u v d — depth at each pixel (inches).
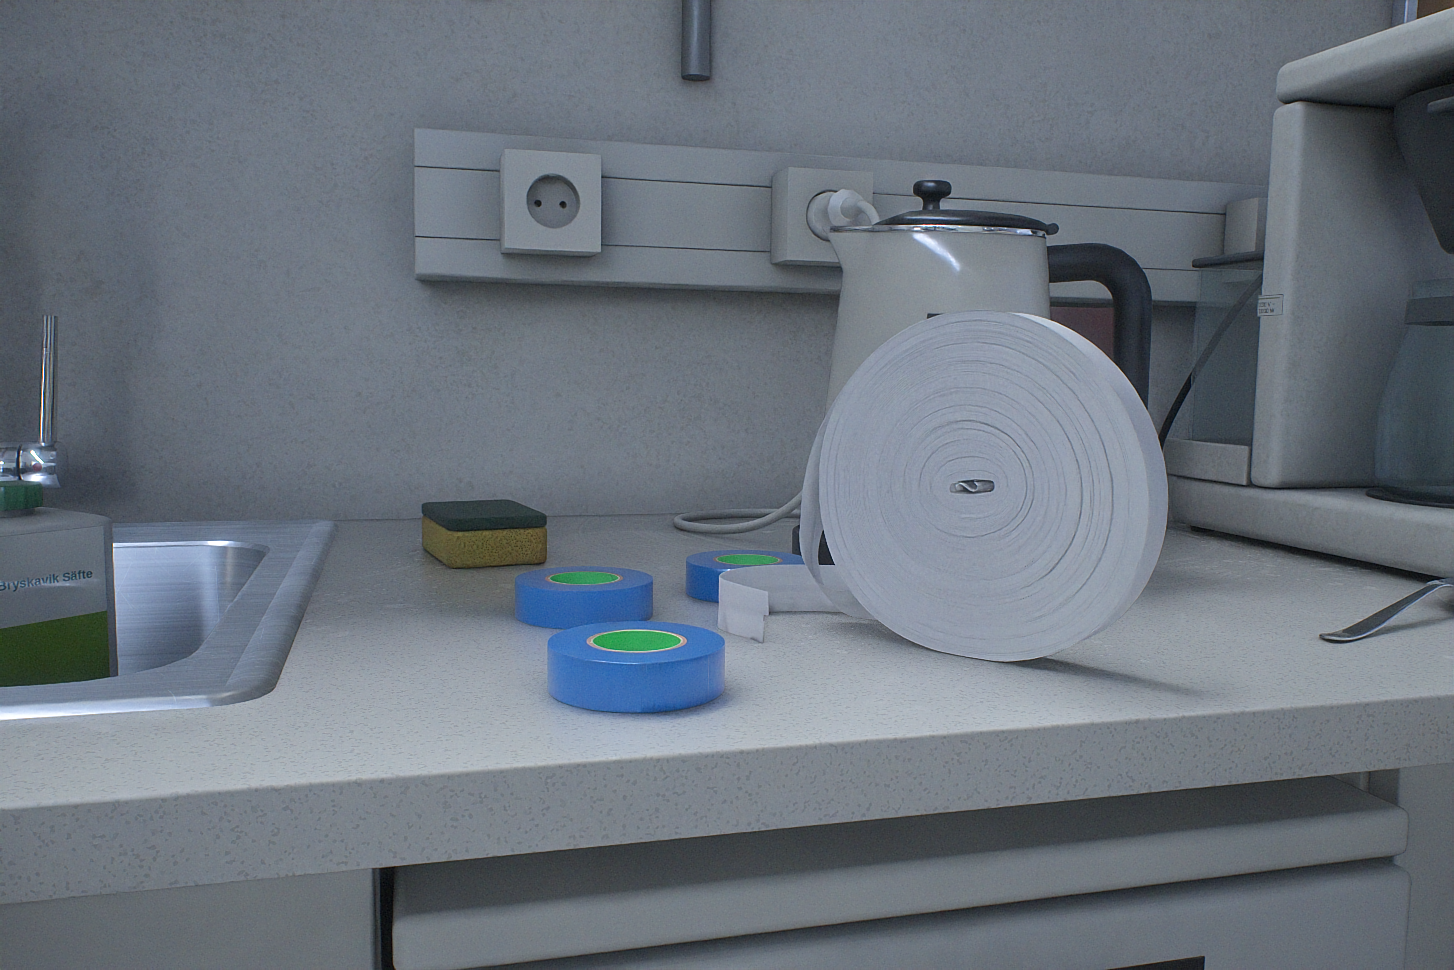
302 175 35.70
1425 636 22.70
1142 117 43.29
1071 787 16.84
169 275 35.00
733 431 40.31
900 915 17.48
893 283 26.99
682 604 24.67
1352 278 33.31
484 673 18.93
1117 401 18.49
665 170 36.30
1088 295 40.79
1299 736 17.85
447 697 17.54
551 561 29.81
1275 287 33.16
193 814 13.60
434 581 26.84
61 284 34.24
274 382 36.12
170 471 35.59
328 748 15.14
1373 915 19.62
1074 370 18.89
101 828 13.34
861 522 21.62
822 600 24.12
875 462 21.33
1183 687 18.73
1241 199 42.05
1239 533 34.85
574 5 37.34
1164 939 18.50
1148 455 18.53
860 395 21.45
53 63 33.58
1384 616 23.22
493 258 35.18
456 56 36.53
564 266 35.78
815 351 40.81
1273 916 19.04
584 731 16.01
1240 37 44.05
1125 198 40.77
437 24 36.28
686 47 37.64
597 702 16.94
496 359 37.87
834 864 17.36
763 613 21.28
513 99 37.14
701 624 22.78
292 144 35.53
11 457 31.36
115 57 33.99
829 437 21.93
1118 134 43.10
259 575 26.74
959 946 17.48
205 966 15.34
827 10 39.60
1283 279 32.91
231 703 17.03
